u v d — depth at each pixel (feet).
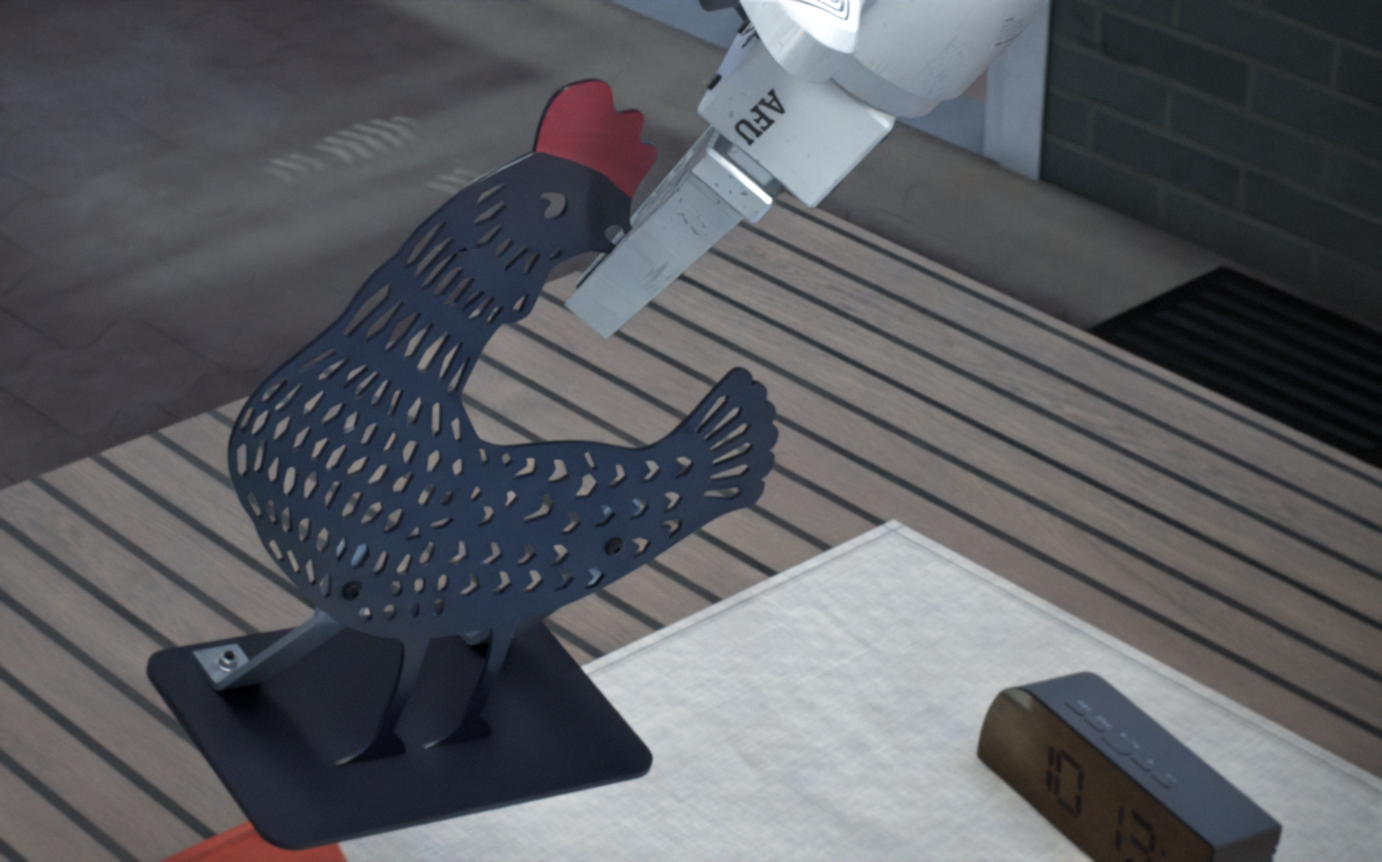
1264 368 11.688
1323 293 12.177
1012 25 3.472
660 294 6.291
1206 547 5.471
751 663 5.164
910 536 5.502
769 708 5.053
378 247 12.564
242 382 11.617
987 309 6.237
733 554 5.459
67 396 11.522
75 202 12.912
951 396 5.936
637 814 4.809
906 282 6.336
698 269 6.384
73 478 5.673
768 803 4.833
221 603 5.321
